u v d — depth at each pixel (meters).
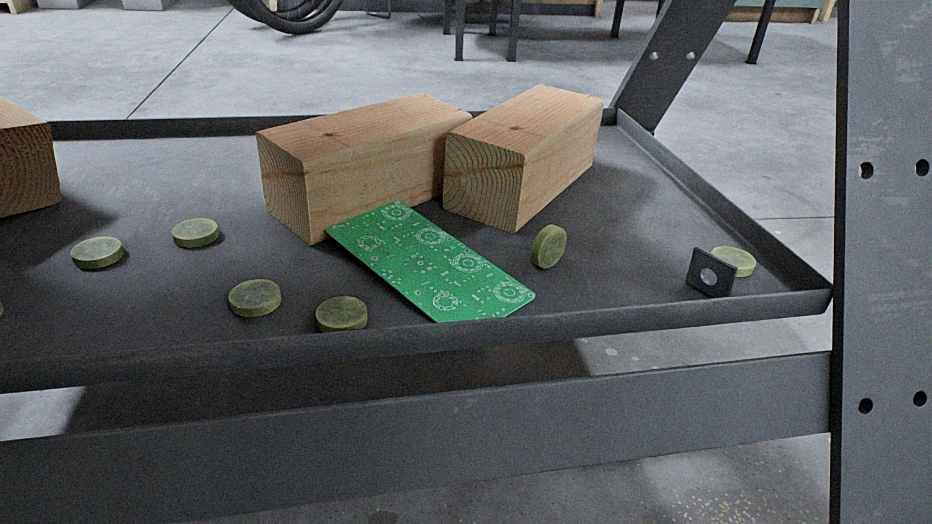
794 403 0.491
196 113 1.455
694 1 0.704
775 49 2.306
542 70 1.912
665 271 0.546
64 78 1.634
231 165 0.694
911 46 0.472
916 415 0.499
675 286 0.526
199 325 0.454
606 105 1.644
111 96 1.530
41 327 0.444
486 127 0.590
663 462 0.641
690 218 0.634
